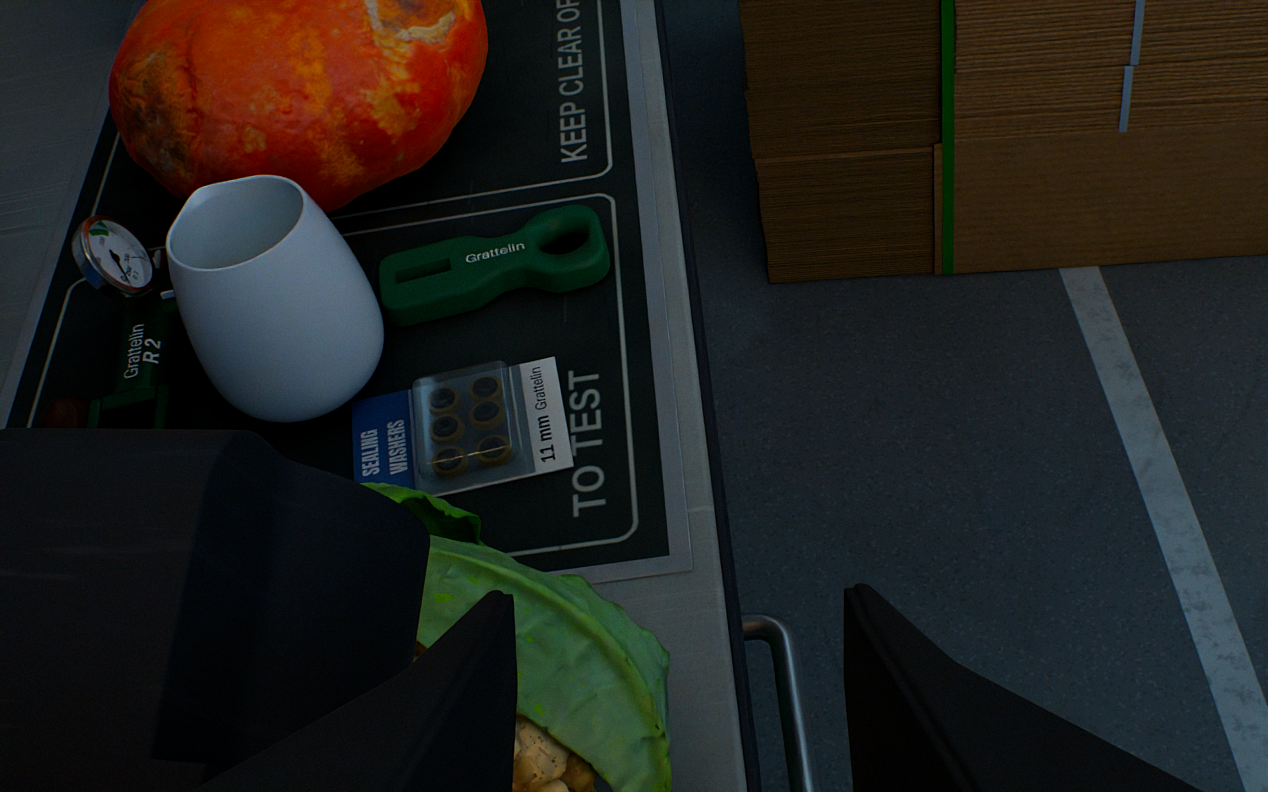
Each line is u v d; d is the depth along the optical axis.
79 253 0.599
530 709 0.400
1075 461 1.648
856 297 1.873
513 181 0.691
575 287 0.630
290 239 0.543
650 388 0.589
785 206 1.805
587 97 0.728
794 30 1.605
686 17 2.358
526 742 0.400
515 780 0.399
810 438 1.727
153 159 0.660
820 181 1.770
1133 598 1.517
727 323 1.875
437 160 0.711
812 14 1.589
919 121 1.697
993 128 1.697
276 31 0.632
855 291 1.880
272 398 0.574
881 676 0.135
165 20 0.653
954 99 1.667
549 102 0.730
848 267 1.879
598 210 0.667
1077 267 1.851
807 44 1.619
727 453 1.731
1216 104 1.644
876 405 1.747
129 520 0.168
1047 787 0.104
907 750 0.124
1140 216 1.774
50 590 0.166
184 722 0.162
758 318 1.873
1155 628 1.489
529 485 0.564
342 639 0.188
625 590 0.525
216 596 0.170
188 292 0.548
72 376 0.646
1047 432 1.681
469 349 0.619
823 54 1.628
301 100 0.625
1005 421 1.701
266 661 0.180
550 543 0.544
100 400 0.595
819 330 1.843
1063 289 1.830
